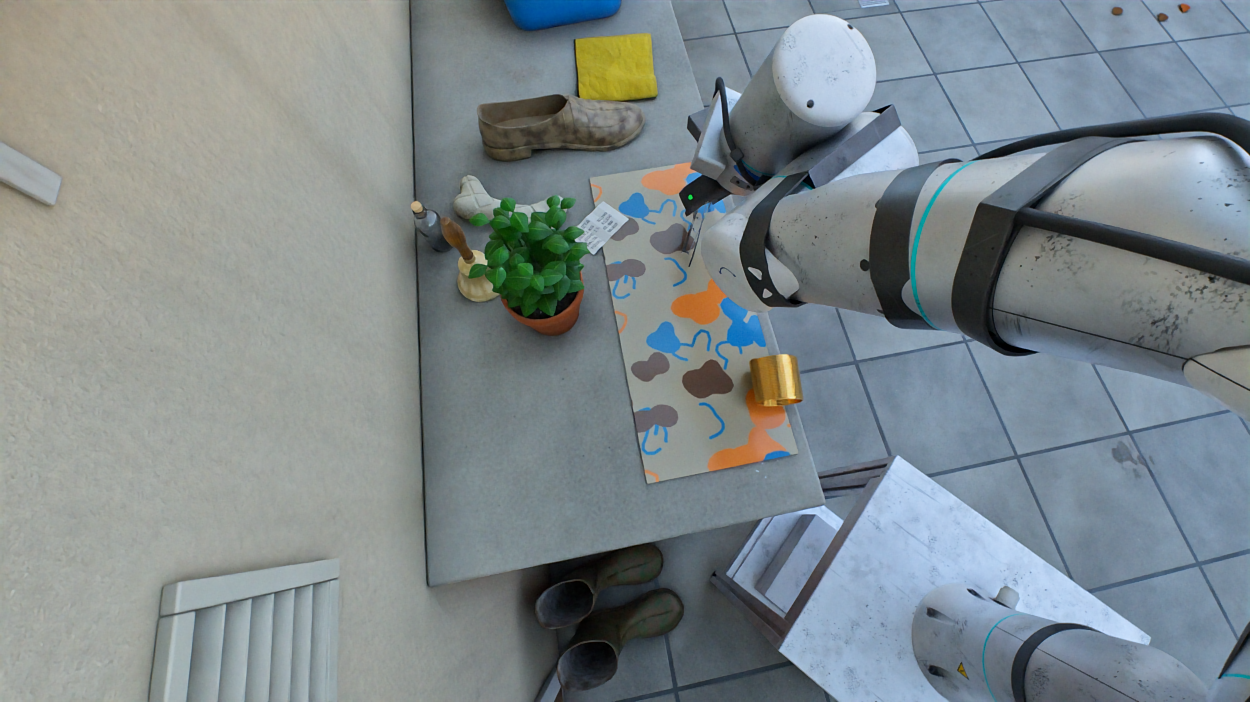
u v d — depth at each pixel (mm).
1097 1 2138
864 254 292
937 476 1412
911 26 2072
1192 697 353
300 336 439
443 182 800
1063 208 198
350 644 429
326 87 567
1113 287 182
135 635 254
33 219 241
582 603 1135
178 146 339
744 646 1259
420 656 548
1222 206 160
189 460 305
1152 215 172
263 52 457
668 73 888
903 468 727
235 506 334
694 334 703
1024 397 1495
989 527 698
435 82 879
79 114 273
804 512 1233
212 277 350
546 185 798
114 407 265
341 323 511
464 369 686
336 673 388
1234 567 1325
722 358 690
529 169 810
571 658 1047
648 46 903
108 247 277
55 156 256
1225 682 340
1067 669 438
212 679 283
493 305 722
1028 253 208
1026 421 1469
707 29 2059
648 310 716
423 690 540
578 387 678
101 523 247
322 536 419
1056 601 664
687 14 2091
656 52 906
